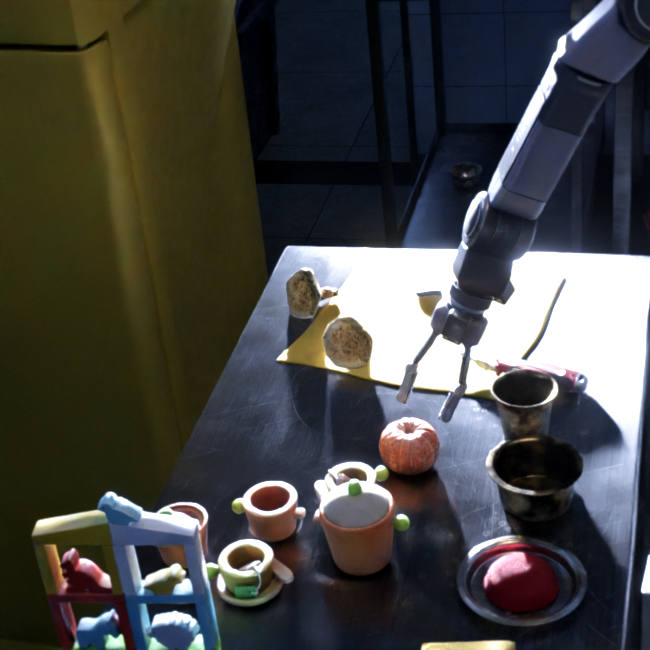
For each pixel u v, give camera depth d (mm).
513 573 1313
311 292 1775
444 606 1320
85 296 1988
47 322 2036
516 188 1345
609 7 1244
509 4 3577
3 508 2280
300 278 1784
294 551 1406
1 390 2138
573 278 1788
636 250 3506
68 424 2134
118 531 1169
